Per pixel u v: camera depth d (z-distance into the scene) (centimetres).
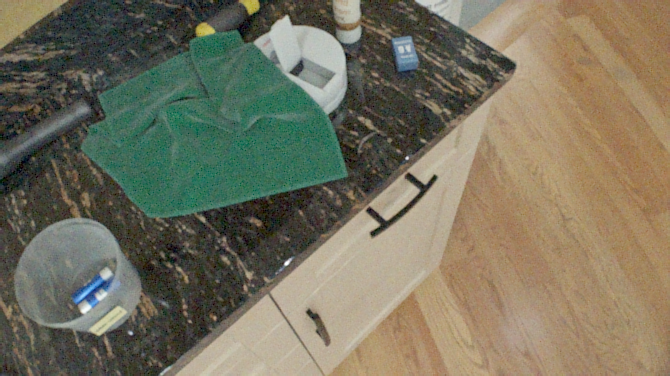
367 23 69.1
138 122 61.7
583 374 127.7
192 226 55.6
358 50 66.8
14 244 56.3
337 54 61.3
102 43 68.4
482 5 197.4
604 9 192.3
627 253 142.8
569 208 151.5
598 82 174.3
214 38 66.7
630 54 179.8
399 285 117.7
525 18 191.4
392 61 65.3
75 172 60.6
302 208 55.6
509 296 139.8
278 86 58.8
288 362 87.1
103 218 57.1
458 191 94.5
